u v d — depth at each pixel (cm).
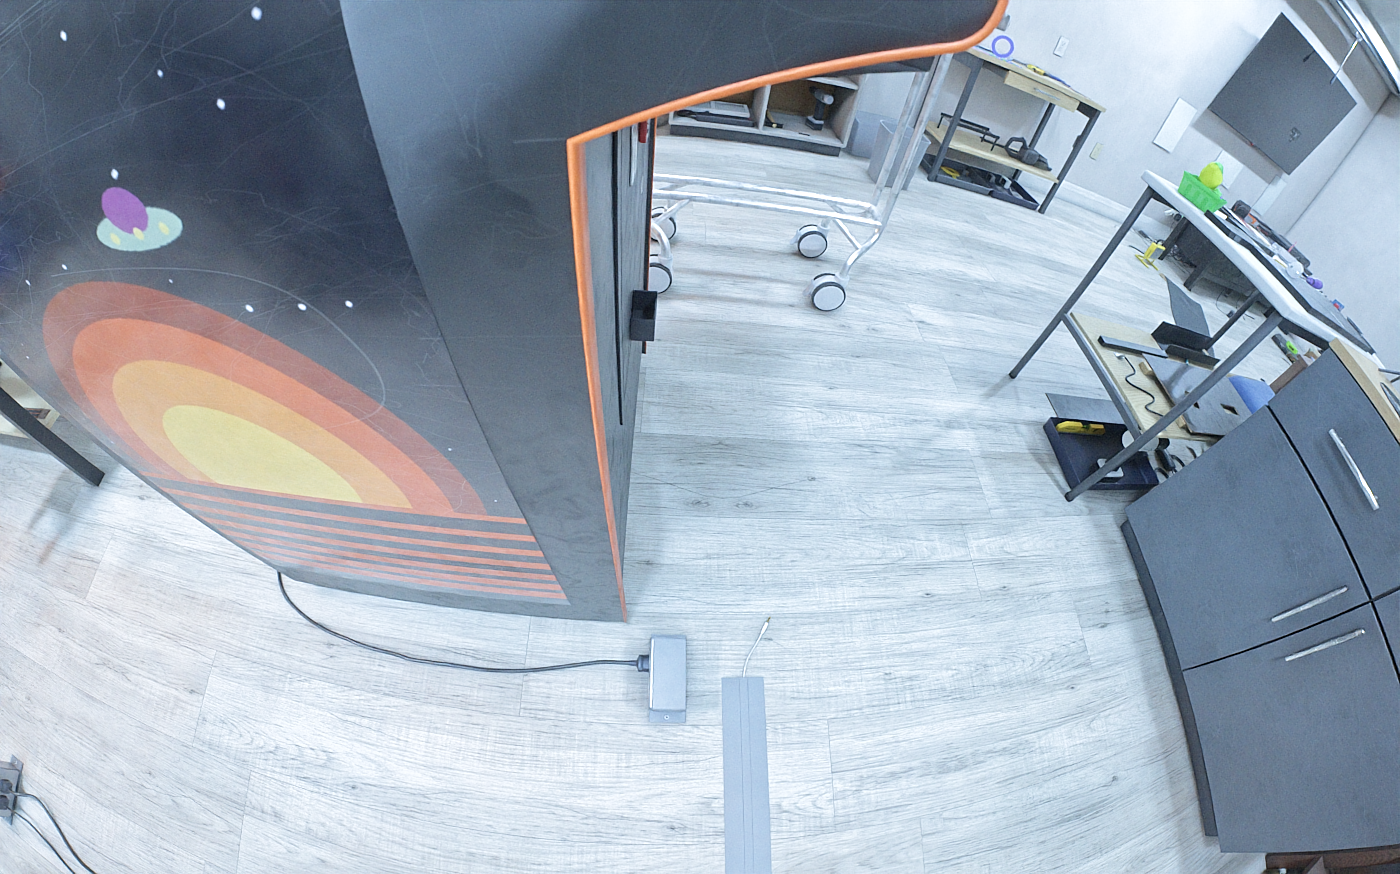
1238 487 65.4
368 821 52.6
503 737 65.5
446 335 22.6
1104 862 54.0
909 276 158.0
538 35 11.8
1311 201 203.5
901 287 152.7
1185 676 70.2
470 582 59.5
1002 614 86.6
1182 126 196.8
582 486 36.0
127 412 26.7
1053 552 96.6
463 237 18.0
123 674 52.1
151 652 56.9
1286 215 222.7
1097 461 110.1
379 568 57.3
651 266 125.6
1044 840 58.4
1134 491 111.1
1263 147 180.2
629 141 37.8
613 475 52.9
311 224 16.3
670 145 205.1
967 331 143.2
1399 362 144.5
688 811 62.2
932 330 140.4
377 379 25.1
